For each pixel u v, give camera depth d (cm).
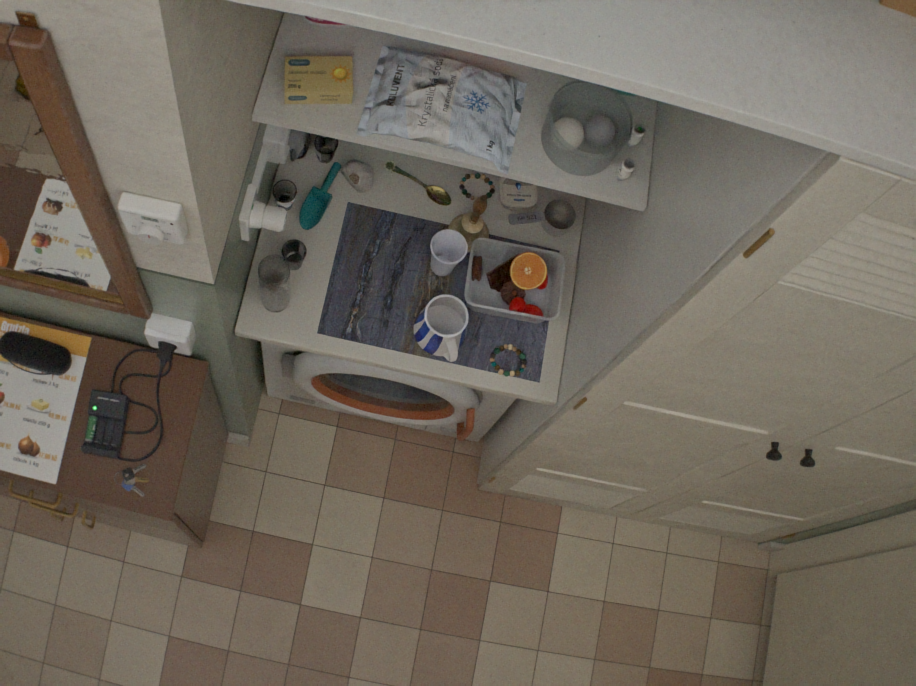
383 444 275.6
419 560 267.4
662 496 239.1
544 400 191.3
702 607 273.6
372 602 262.2
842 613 226.0
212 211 136.9
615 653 266.5
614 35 84.2
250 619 256.3
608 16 84.7
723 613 273.9
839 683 217.4
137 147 111.9
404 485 273.0
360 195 198.6
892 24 90.2
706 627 272.0
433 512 271.8
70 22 88.3
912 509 210.0
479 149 149.9
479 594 266.7
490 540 271.6
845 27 88.9
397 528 269.2
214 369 202.5
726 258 113.8
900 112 86.8
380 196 199.1
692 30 85.7
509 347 192.1
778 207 100.3
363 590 262.8
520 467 235.7
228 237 156.7
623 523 278.1
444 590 265.8
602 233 183.8
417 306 193.2
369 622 260.5
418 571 266.4
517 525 273.9
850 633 219.3
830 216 97.0
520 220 196.9
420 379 214.8
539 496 266.2
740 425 173.6
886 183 88.6
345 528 267.2
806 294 115.7
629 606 271.1
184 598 255.3
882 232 98.9
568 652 265.0
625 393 166.0
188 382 190.7
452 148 150.9
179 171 116.2
